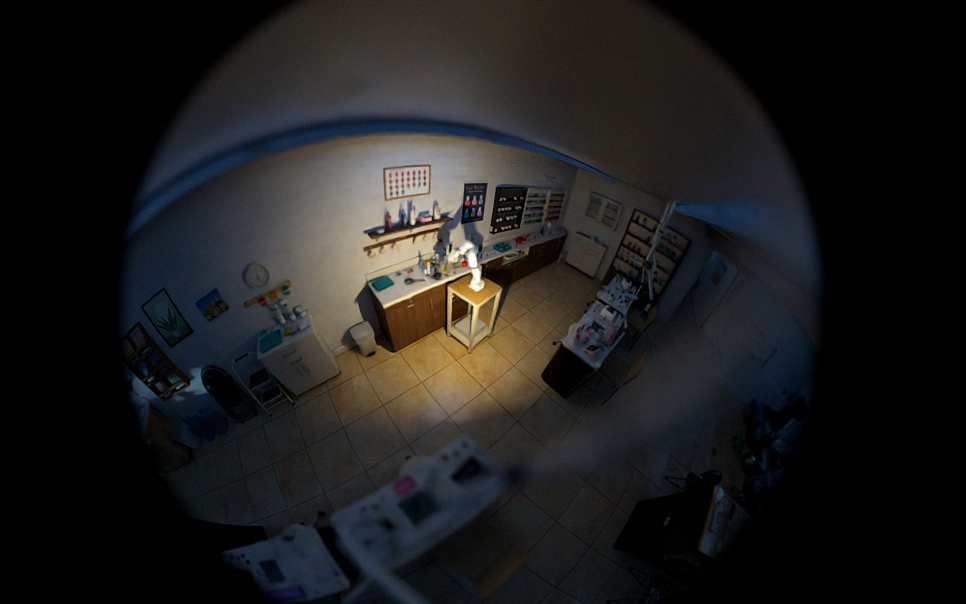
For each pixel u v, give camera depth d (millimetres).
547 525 1169
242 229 949
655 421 135
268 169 881
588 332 2100
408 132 813
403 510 814
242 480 824
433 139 1696
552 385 2324
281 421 1548
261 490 872
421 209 2144
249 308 1272
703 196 479
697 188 434
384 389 2166
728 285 2560
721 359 78
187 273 632
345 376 2195
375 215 1823
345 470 1399
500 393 2292
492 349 2778
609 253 4163
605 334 1942
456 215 2528
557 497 1385
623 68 96
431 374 2401
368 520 716
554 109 360
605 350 1913
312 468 1302
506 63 174
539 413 2115
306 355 1660
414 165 1765
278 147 420
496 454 1751
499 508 1329
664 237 2981
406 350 2622
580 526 1110
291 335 1481
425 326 2602
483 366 2561
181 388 645
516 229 3589
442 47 136
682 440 1601
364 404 1983
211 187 564
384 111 496
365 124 587
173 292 536
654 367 2638
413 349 2648
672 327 3507
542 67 165
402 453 1661
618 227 3741
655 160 441
